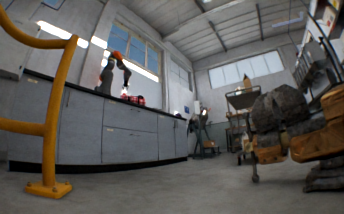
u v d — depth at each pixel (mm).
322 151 354
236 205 458
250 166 1256
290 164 880
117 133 1576
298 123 506
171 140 2417
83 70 1799
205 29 3901
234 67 4723
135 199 634
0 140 810
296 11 2466
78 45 1868
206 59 5380
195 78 5528
